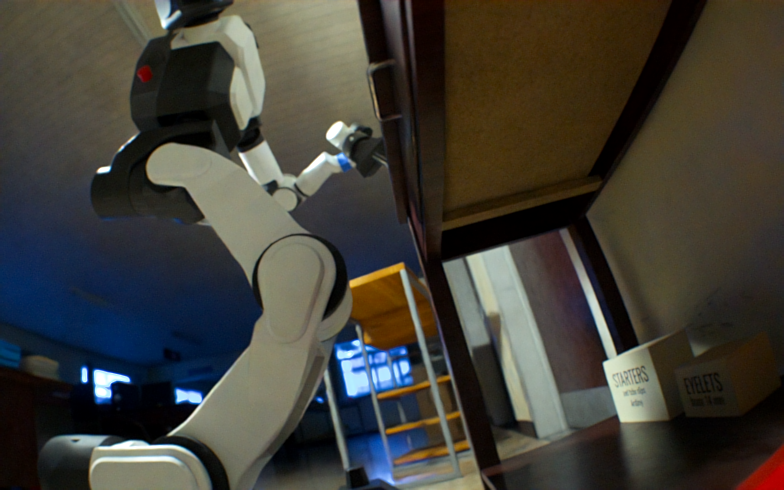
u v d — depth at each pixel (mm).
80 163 2768
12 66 1642
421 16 280
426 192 537
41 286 4317
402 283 1914
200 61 686
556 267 1463
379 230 5526
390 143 616
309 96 3039
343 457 1521
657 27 334
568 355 1510
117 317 6033
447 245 804
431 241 691
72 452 393
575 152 560
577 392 1463
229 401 469
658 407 437
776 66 241
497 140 491
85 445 412
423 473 1671
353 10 2392
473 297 3378
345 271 547
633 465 316
